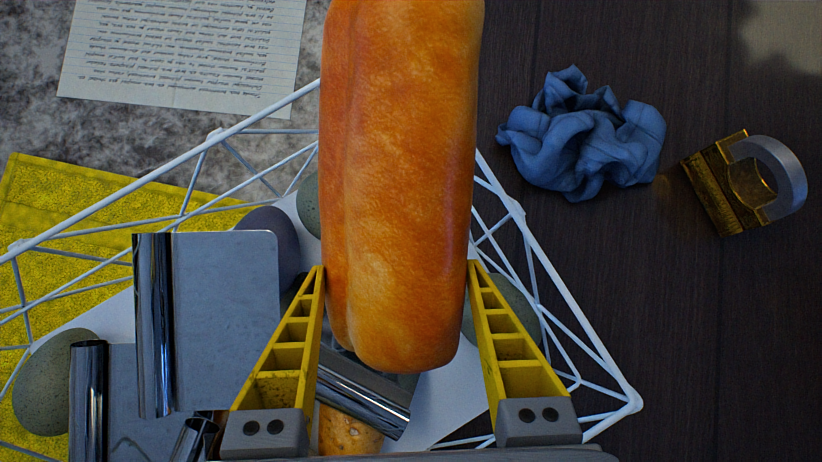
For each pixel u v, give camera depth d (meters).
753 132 0.475
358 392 0.368
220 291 0.359
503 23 0.490
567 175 0.440
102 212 0.461
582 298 0.454
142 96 0.481
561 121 0.417
